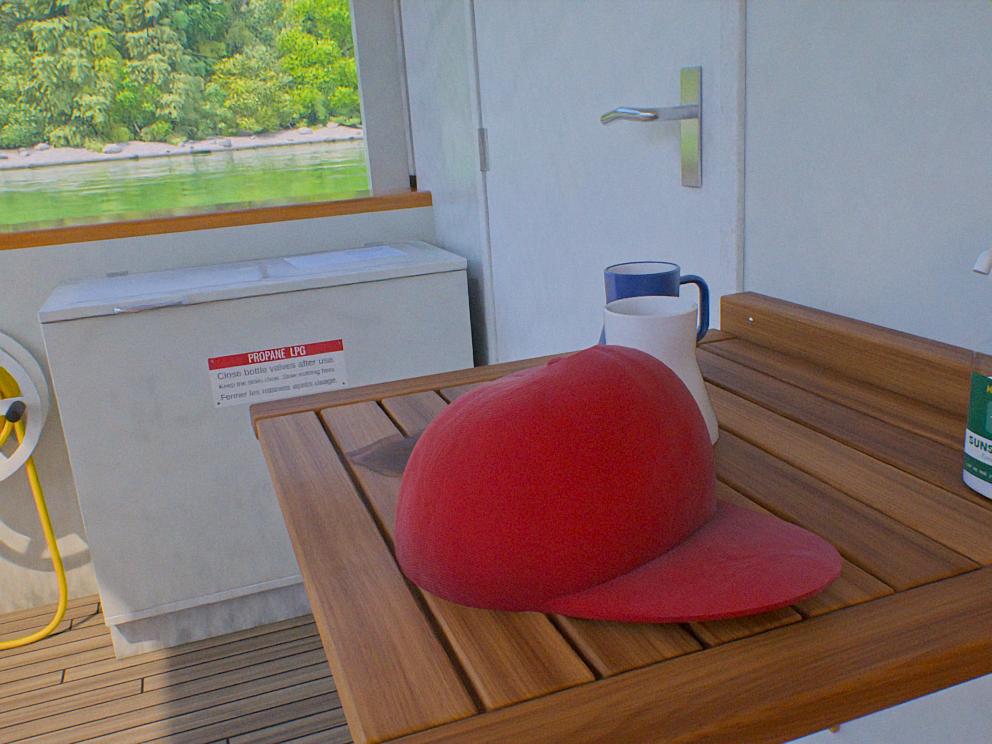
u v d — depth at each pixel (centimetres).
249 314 171.0
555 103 138.9
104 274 194.1
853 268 83.0
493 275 179.9
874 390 74.2
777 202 91.9
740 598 41.8
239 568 182.7
